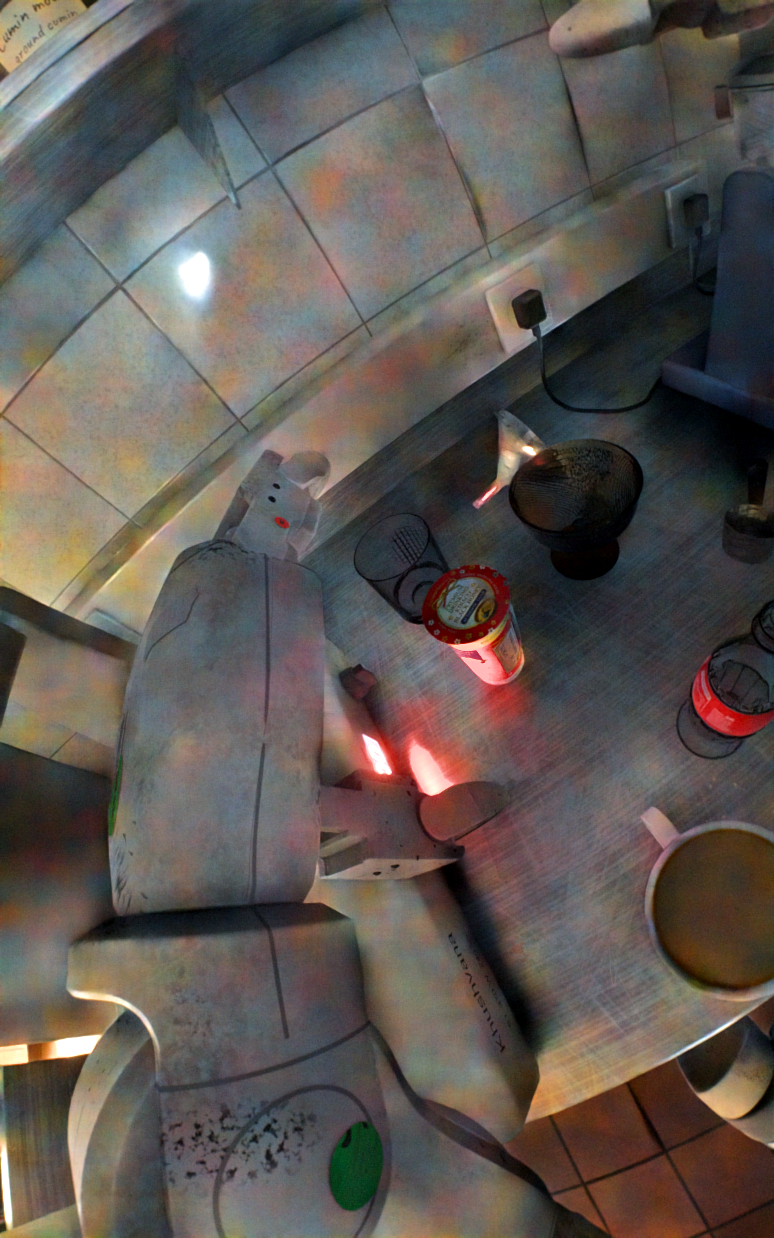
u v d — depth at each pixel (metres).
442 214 0.396
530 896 0.267
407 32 0.251
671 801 0.252
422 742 0.379
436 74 0.288
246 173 0.311
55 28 0.118
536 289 0.423
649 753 0.277
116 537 0.514
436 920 0.222
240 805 0.066
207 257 0.352
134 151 0.251
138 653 0.100
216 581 0.081
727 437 0.367
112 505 0.486
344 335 0.461
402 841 0.101
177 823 0.060
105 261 0.316
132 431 0.439
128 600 0.506
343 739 0.309
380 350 0.426
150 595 0.515
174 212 0.312
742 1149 0.406
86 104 0.148
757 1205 0.323
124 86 0.156
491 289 0.410
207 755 0.065
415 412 0.492
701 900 0.171
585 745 0.305
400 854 0.098
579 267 0.425
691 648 0.297
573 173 0.394
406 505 0.571
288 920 0.059
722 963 0.149
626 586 0.354
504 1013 0.201
